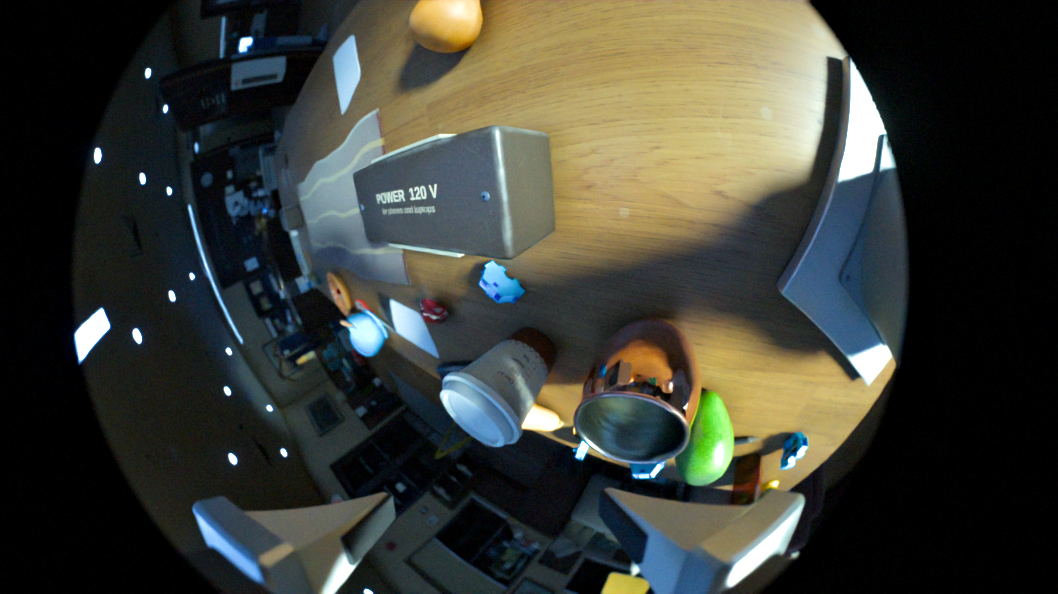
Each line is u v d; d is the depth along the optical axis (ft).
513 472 9.728
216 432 3.985
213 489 1.944
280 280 9.120
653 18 0.292
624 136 0.492
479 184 0.505
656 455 0.412
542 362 0.803
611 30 0.370
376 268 1.586
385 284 1.615
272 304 13.973
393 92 0.879
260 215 3.028
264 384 13.339
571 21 0.408
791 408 0.329
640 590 1.334
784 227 0.302
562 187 0.651
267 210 8.364
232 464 3.682
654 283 0.587
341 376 18.463
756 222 0.355
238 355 11.356
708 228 0.445
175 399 2.623
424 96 0.794
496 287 0.842
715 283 0.472
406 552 6.389
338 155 1.386
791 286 0.292
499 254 0.549
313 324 10.731
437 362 1.597
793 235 0.288
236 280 11.511
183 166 6.677
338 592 2.223
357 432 13.319
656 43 0.327
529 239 0.584
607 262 0.655
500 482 10.157
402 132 0.944
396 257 1.346
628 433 0.547
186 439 2.189
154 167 3.467
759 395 0.424
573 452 5.332
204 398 4.432
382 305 1.807
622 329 0.606
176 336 4.174
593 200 0.612
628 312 0.666
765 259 0.361
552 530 3.944
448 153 0.520
